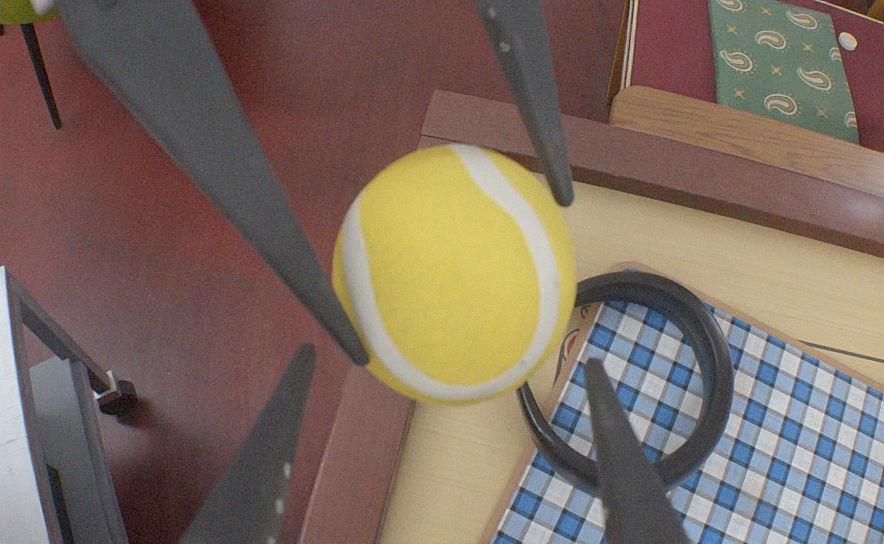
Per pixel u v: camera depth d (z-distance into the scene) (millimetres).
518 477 482
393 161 1353
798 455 478
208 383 1163
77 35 130
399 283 175
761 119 664
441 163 186
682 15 989
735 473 475
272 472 140
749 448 483
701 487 472
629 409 500
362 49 1487
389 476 468
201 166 149
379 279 178
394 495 481
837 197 558
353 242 186
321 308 172
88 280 1256
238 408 1143
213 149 149
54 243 1295
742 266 552
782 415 493
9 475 663
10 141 1423
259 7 1564
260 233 159
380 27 1516
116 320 1218
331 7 1552
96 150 1395
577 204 581
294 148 1374
